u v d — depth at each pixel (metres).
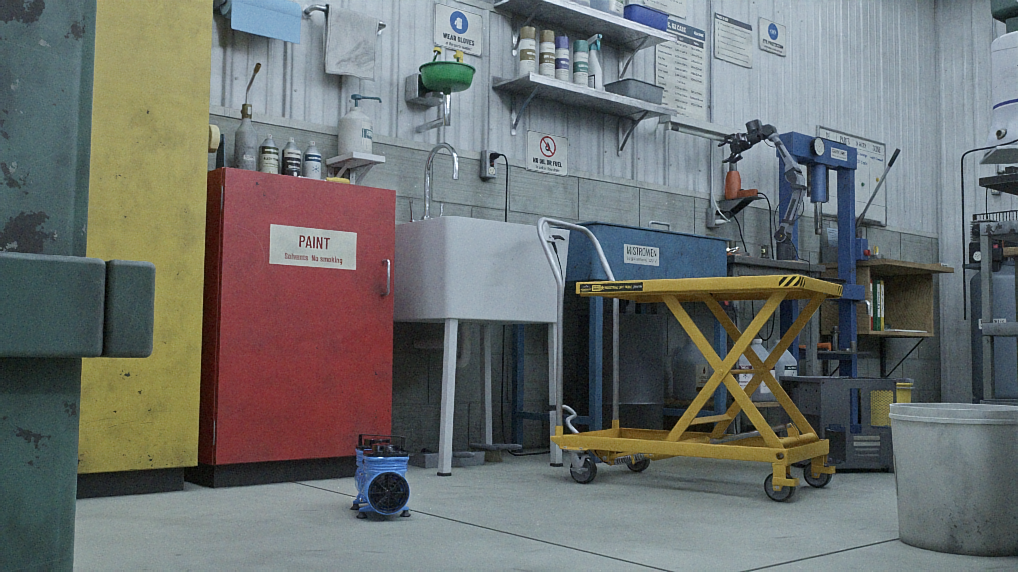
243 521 2.300
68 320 0.379
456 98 4.020
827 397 3.407
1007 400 2.563
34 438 0.388
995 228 3.370
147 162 2.721
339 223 3.100
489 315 3.317
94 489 2.644
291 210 2.996
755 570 1.838
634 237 3.798
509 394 4.123
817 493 2.894
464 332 3.553
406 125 3.859
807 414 3.587
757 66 5.353
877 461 3.425
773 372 4.501
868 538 2.180
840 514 2.510
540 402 4.232
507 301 3.366
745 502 2.697
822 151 5.055
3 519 0.380
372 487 2.423
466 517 2.394
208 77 2.845
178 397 2.747
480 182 4.076
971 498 2.001
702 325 4.947
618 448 2.991
